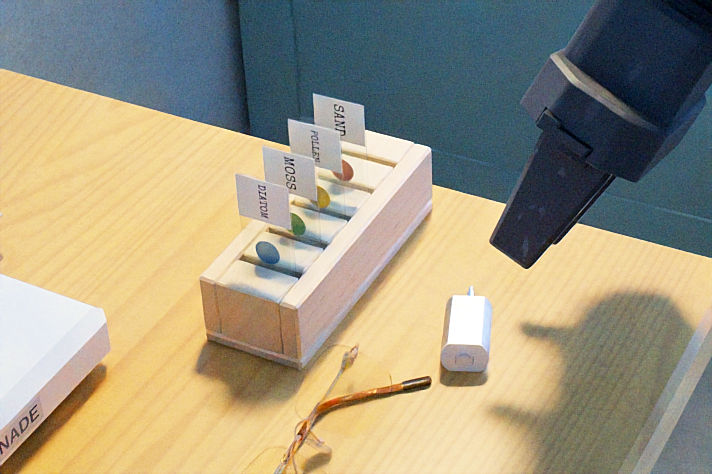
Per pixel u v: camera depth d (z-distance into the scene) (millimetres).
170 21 1817
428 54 1798
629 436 660
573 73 625
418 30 1788
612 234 771
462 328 700
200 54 1890
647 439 662
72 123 879
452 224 786
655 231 1759
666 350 701
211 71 1920
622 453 652
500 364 702
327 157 723
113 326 739
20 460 670
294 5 1857
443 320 728
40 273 774
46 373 673
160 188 825
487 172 1835
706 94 1645
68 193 826
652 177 1730
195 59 1883
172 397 698
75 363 687
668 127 628
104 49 1716
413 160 770
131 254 782
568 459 652
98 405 696
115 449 673
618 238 768
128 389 703
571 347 707
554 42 1707
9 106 897
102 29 1705
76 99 899
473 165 1840
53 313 699
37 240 795
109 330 737
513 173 1817
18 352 679
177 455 668
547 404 679
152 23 1786
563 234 710
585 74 633
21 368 670
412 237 780
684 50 618
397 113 1862
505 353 707
